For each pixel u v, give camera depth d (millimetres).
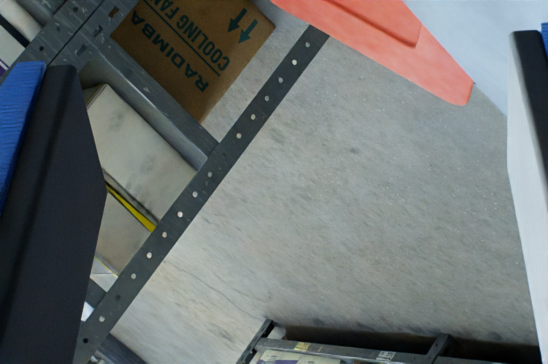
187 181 1829
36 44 1647
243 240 3348
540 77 69
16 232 63
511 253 2477
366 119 2379
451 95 1133
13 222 64
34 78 74
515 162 74
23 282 61
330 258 3081
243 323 3995
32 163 67
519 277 2544
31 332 62
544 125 65
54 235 68
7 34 1681
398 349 3333
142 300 4521
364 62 2208
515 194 75
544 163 63
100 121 1759
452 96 1134
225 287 3791
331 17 1141
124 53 1717
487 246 2515
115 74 1724
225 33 2024
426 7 310
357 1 1098
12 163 67
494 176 2266
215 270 3711
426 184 2452
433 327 3053
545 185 61
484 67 317
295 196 2891
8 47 1681
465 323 2913
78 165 74
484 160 2240
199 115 1992
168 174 1813
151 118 1779
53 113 71
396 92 2228
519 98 69
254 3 2055
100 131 1759
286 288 3463
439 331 3051
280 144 2704
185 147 1793
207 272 3774
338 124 2465
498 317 2772
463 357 3100
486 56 312
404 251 2781
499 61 311
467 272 2674
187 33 1988
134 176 1784
